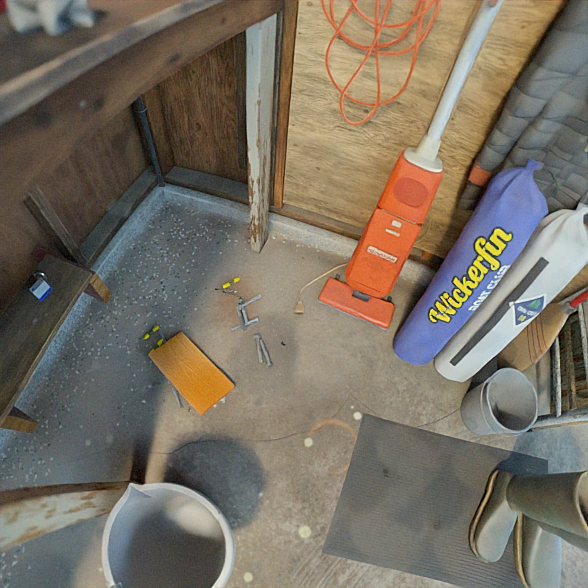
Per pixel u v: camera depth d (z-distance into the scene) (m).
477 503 0.857
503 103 0.616
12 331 0.748
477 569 0.760
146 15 0.285
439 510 0.849
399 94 0.672
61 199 0.956
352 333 1.139
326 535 0.813
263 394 1.016
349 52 0.662
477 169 0.676
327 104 0.810
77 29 0.259
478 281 0.723
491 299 0.787
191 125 1.153
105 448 0.884
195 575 0.631
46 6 0.235
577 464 0.922
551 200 0.632
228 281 1.209
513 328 0.771
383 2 0.541
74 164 0.950
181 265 1.231
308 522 0.831
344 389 1.040
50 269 0.855
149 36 0.316
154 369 1.028
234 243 1.297
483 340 0.845
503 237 0.620
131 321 1.104
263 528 0.815
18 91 0.201
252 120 0.773
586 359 0.762
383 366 1.086
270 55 0.655
